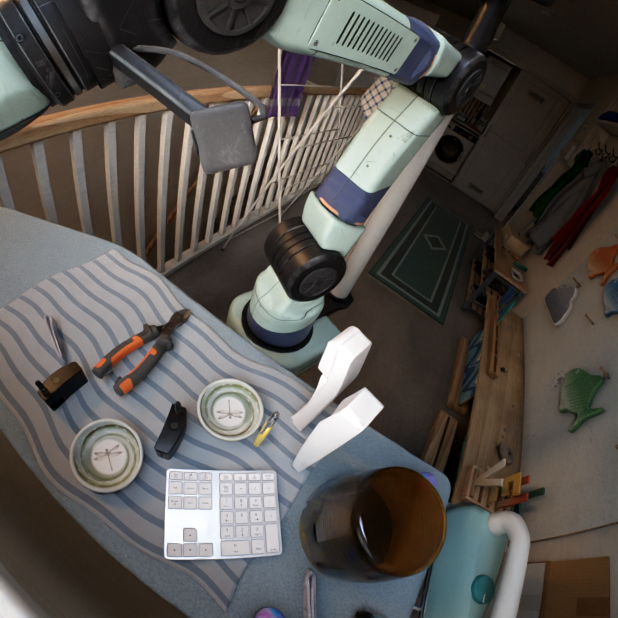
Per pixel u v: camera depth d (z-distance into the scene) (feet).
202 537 1.051
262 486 1.269
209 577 0.973
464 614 0.951
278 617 0.873
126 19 0.317
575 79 9.541
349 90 7.115
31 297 1.455
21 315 1.370
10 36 0.252
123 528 0.985
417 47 0.799
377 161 1.382
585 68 8.325
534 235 6.865
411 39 0.745
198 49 0.429
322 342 2.332
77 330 1.454
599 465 2.425
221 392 1.496
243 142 0.375
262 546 1.095
